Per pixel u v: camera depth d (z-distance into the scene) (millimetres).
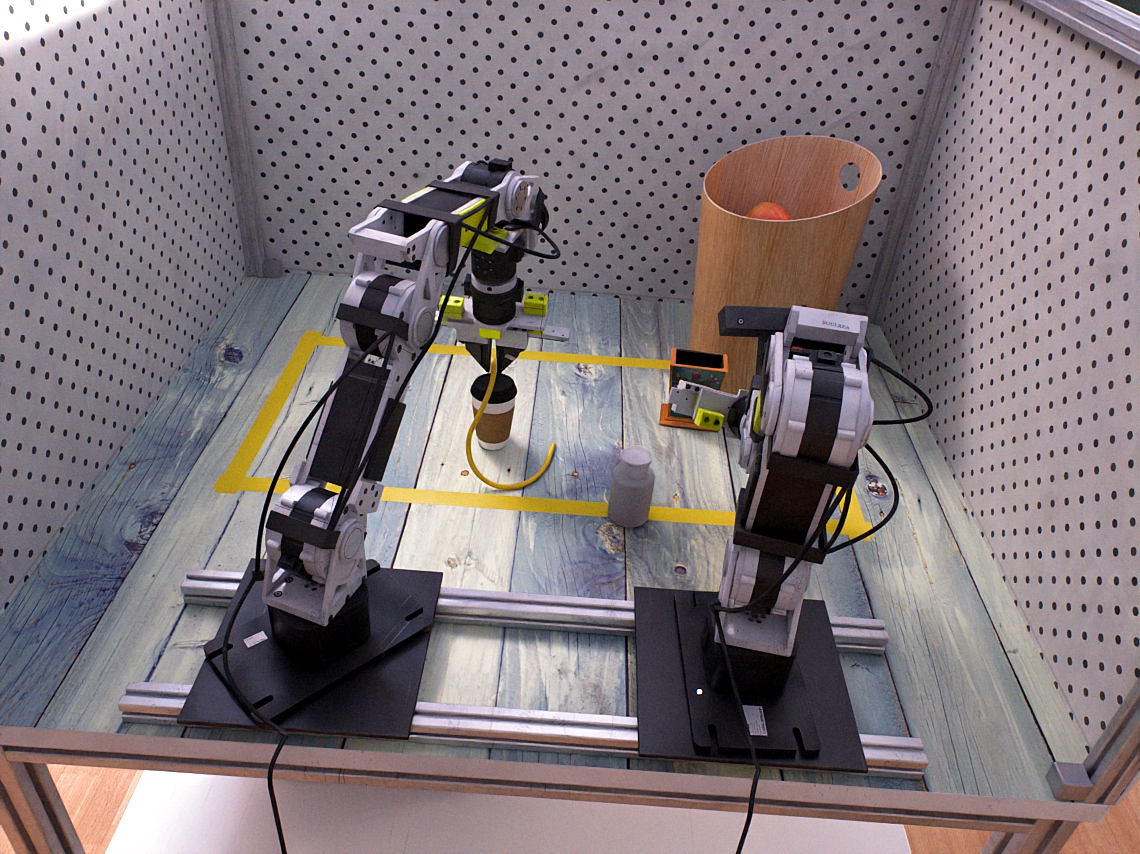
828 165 1478
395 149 1604
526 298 1199
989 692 1038
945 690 1036
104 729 924
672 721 934
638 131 1571
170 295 1404
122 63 1209
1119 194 1000
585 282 1741
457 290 1739
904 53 1483
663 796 972
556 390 1482
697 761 934
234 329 1569
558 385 1494
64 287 1110
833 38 1473
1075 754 978
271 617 954
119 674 979
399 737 899
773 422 734
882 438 1433
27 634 1014
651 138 1577
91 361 1186
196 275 1495
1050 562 1081
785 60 1495
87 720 931
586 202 1648
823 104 1534
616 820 1399
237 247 1666
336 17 1482
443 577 1126
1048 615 1077
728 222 1349
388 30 1491
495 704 979
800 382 716
